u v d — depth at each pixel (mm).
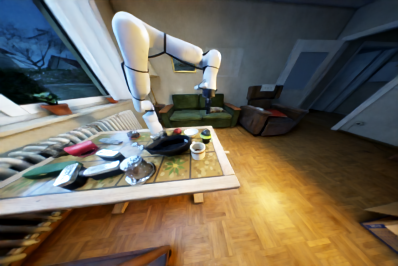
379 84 2246
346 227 604
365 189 820
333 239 558
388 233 526
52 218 526
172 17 1369
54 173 378
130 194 321
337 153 1248
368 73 2298
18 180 374
